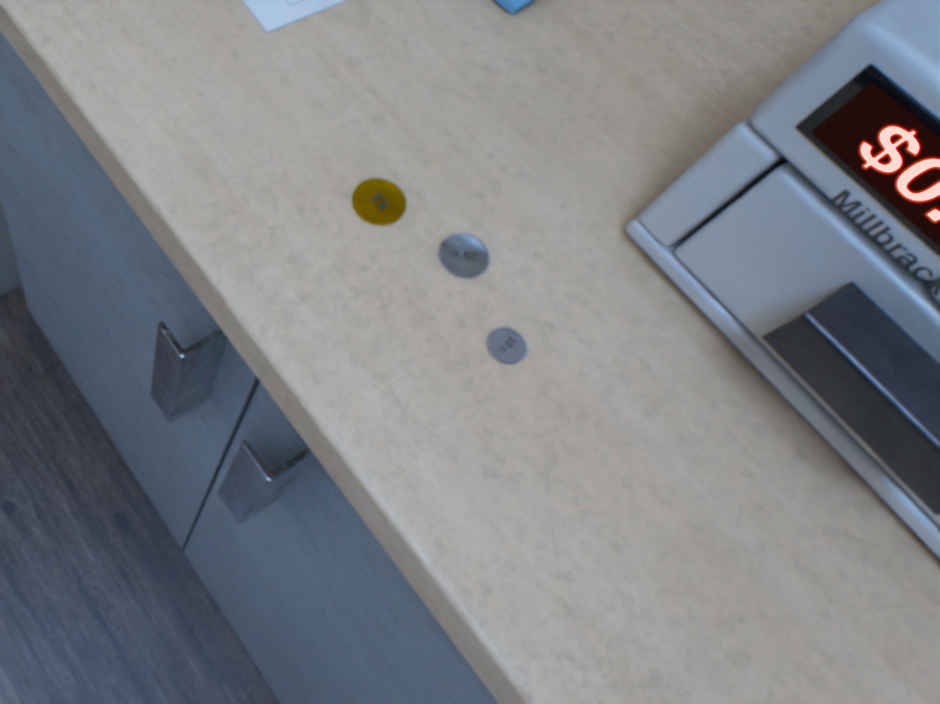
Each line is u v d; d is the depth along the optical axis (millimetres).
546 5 473
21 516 1205
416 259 407
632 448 367
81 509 1208
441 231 413
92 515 1205
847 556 348
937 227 283
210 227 416
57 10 475
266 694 1106
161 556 1180
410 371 383
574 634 336
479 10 472
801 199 321
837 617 338
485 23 468
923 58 268
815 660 331
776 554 348
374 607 515
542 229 413
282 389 391
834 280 324
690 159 430
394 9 473
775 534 352
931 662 331
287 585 682
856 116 289
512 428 372
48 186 717
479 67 455
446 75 453
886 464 312
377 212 416
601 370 383
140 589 1162
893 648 333
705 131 437
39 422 1263
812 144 308
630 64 455
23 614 1150
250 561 759
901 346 307
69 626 1143
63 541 1190
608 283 401
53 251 841
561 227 414
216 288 403
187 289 525
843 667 330
